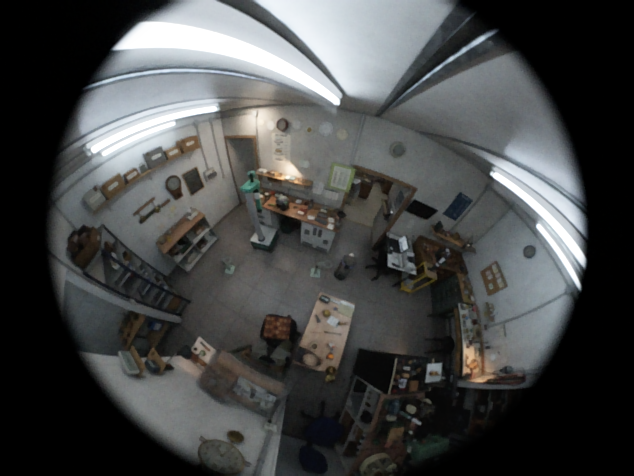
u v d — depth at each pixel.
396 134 1.417
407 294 2.381
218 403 0.352
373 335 1.795
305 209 2.584
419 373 0.638
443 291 2.014
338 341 1.209
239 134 2.158
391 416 0.356
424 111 0.401
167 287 1.350
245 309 1.893
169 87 0.160
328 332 1.276
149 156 0.889
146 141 0.821
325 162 2.128
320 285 2.433
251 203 1.904
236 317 1.757
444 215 1.864
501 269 0.987
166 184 1.414
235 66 0.203
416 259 2.269
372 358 1.184
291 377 1.230
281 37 0.100
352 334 1.813
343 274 2.345
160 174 1.287
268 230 2.850
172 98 0.269
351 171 2.069
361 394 0.968
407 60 0.113
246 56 0.099
